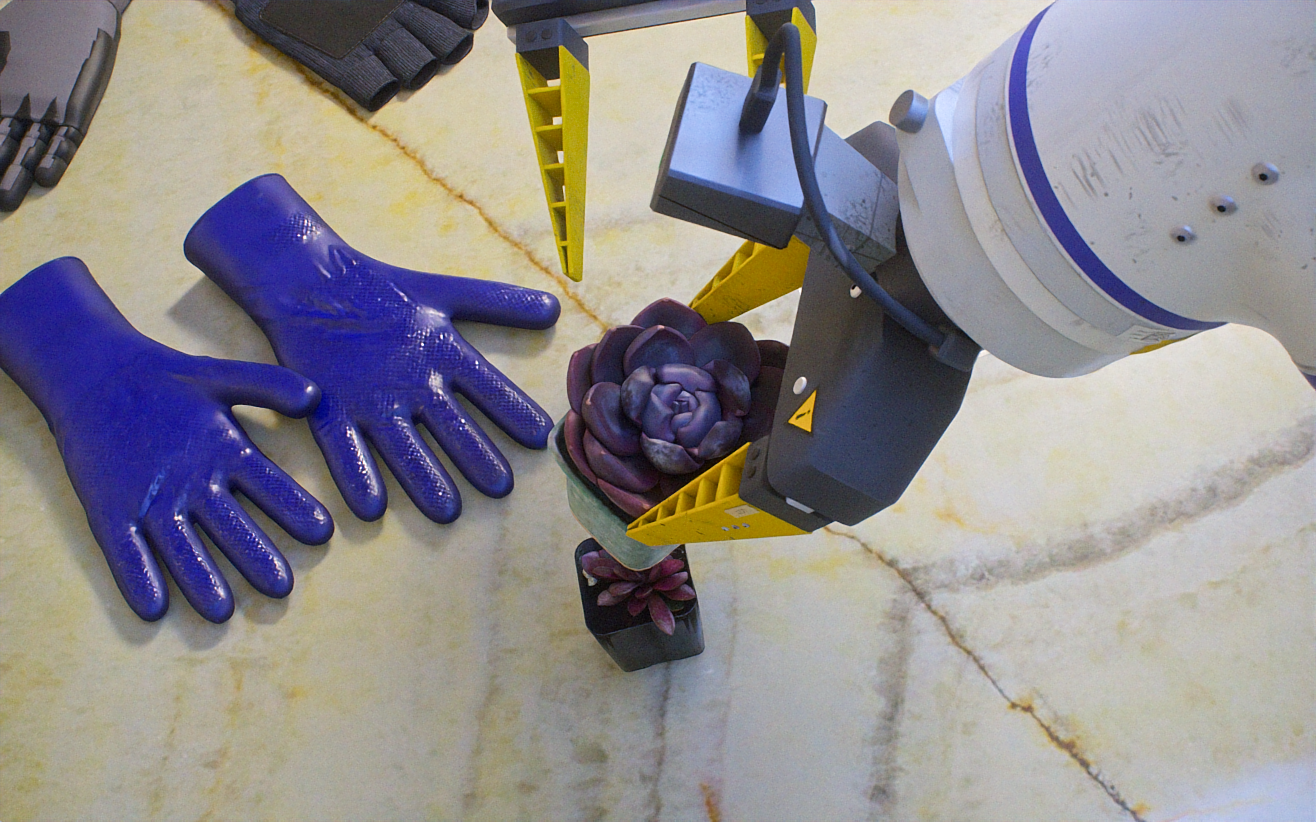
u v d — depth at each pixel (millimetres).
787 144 550
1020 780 959
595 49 1303
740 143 547
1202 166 452
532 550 1090
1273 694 959
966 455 1070
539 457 1125
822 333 595
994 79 509
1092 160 473
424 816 1011
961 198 512
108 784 1059
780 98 557
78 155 1343
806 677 1013
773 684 1015
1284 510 1013
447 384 1149
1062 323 513
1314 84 424
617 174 1236
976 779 964
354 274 1193
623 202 1222
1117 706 971
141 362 1185
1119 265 485
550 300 1165
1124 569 1012
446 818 1008
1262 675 965
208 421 1158
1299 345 476
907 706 993
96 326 1201
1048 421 1072
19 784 1070
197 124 1337
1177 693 969
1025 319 519
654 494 693
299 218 1219
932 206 523
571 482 736
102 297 1222
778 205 541
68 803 1057
